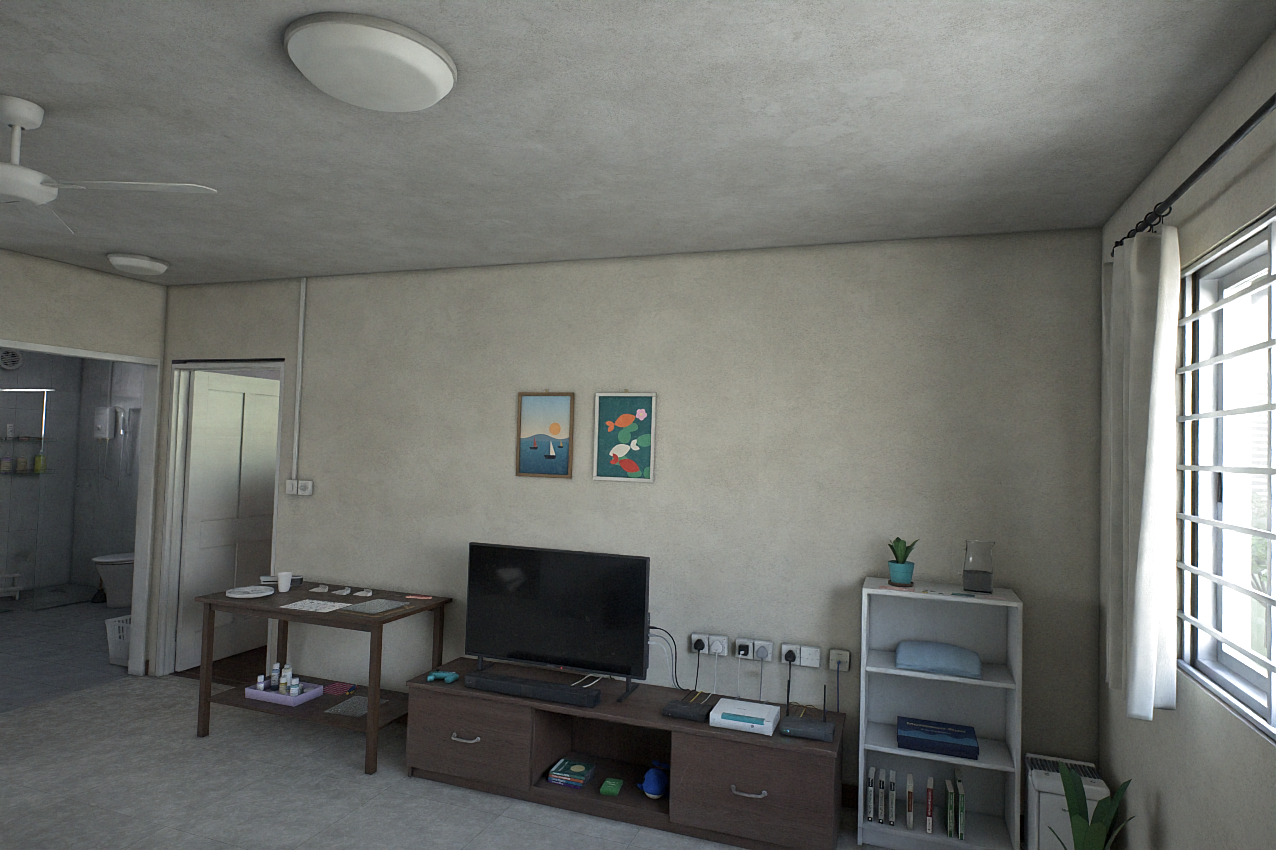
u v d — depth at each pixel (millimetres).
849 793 3280
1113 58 1769
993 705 3081
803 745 2829
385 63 1771
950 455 3211
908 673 2942
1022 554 3099
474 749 3311
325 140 2400
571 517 3811
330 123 2269
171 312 4854
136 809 3077
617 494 3730
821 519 3384
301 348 4452
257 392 5399
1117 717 2718
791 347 3465
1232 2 1541
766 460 3482
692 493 3597
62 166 2710
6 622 5964
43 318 4182
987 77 1875
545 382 3896
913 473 3259
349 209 3118
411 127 2280
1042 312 3113
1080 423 3048
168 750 3657
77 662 4995
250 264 4180
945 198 2766
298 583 4183
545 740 3340
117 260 4021
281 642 4307
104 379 7510
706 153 2412
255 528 5404
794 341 3461
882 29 1677
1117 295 2222
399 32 1714
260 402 5443
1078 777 2402
